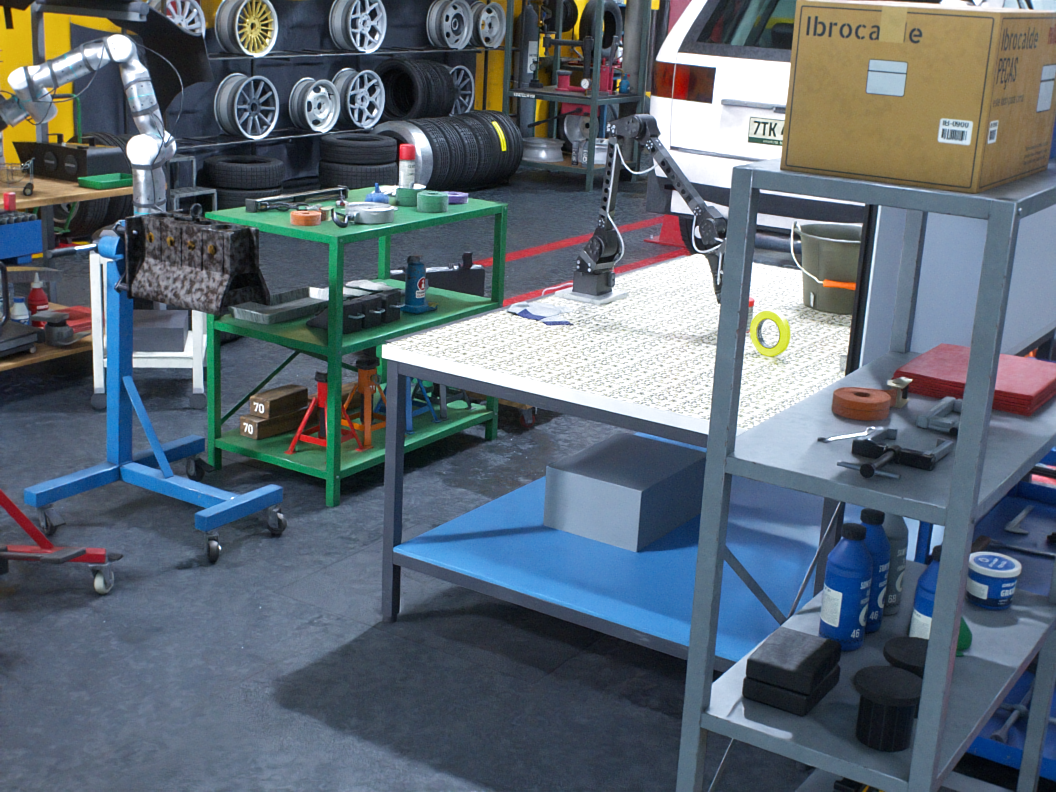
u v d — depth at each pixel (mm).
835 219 7060
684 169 7456
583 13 13751
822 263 4432
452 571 3888
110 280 4566
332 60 11314
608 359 3819
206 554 4421
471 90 12307
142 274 4399
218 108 10101
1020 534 3674
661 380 3650
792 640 2571
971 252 3627
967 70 2032
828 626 2716
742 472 2330
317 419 5405
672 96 7468
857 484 2237
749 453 2356
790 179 2179
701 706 2467
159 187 5736
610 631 3639
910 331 3040
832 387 2760
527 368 3695
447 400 5511
